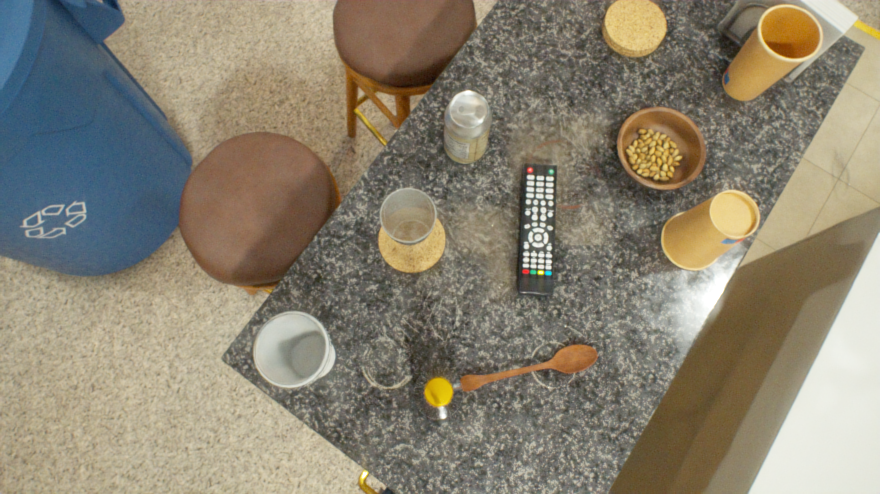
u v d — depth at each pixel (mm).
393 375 827
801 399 859
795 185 1878
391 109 1933
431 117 925
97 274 1755
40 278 1784
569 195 895
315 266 864
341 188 1863
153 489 1639
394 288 857
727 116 930
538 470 797
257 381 823
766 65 835
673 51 958
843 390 863
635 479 1230
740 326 1204
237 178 1172
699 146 871
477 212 887
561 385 825
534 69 948
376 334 841
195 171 1177
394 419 812
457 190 896
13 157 1133
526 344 839
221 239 1137
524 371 810
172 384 1710
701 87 942
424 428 810
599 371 831
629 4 958
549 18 971
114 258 1678
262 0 2030
